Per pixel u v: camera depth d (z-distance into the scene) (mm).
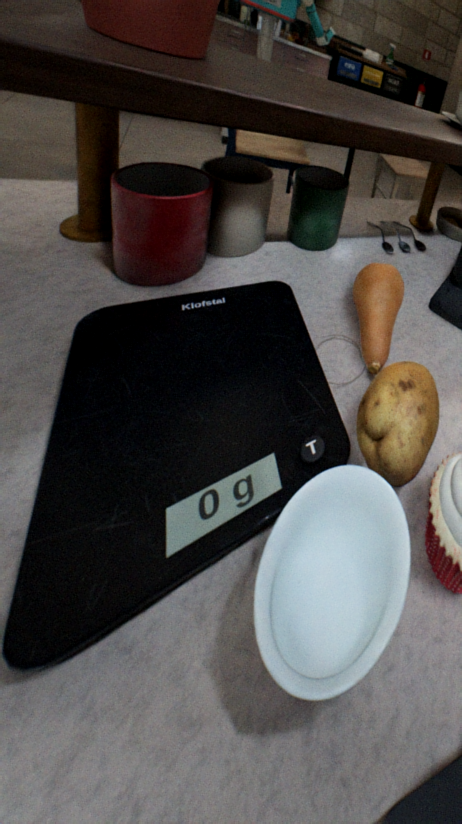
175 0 303
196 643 166
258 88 340
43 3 310
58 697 142
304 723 159
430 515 222
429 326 435
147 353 258
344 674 145
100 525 175
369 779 153
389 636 157
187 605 175
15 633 141
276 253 445
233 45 2947
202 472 209
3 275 285
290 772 147
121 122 2444
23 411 216
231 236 396
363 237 567
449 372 380
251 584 189
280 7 2650
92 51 248
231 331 301
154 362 254
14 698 139
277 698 161
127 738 140
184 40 325
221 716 152
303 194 449
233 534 191
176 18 311
